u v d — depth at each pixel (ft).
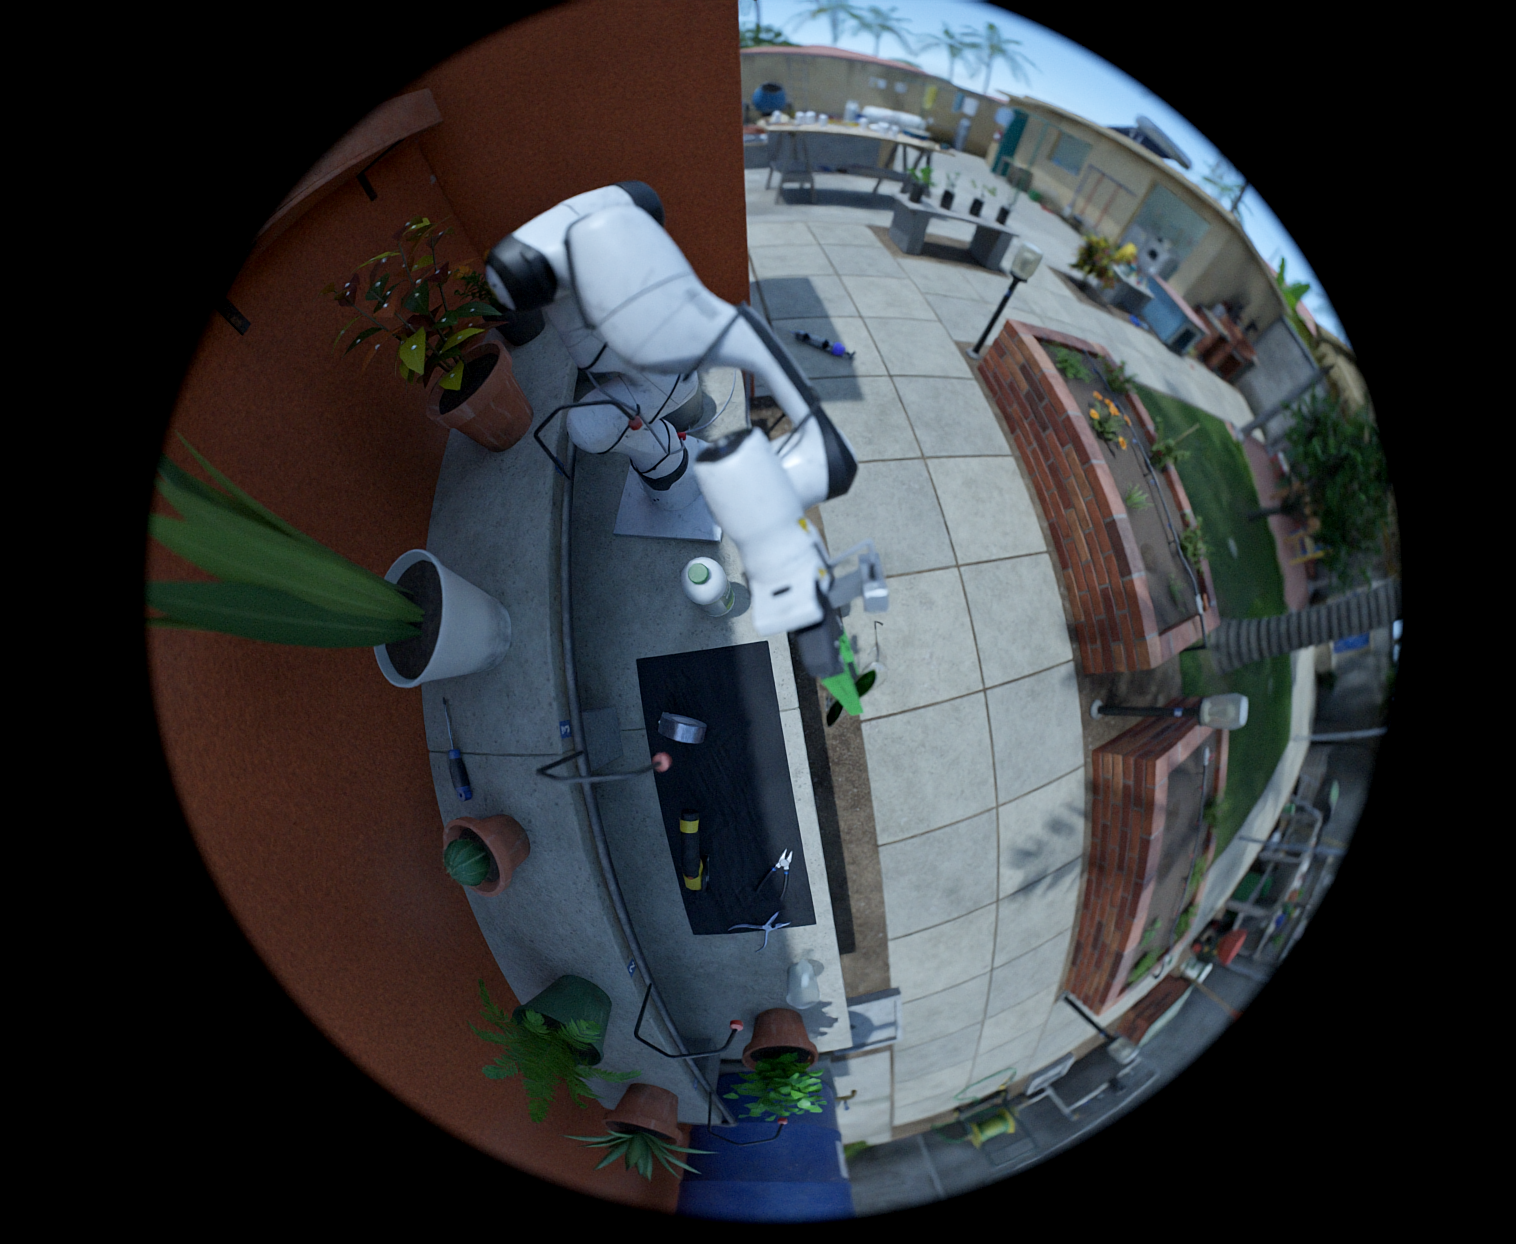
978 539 4.838
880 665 1.596
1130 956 1.982
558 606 1.912
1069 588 4.640
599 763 2.118
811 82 8.292
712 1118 0.825
